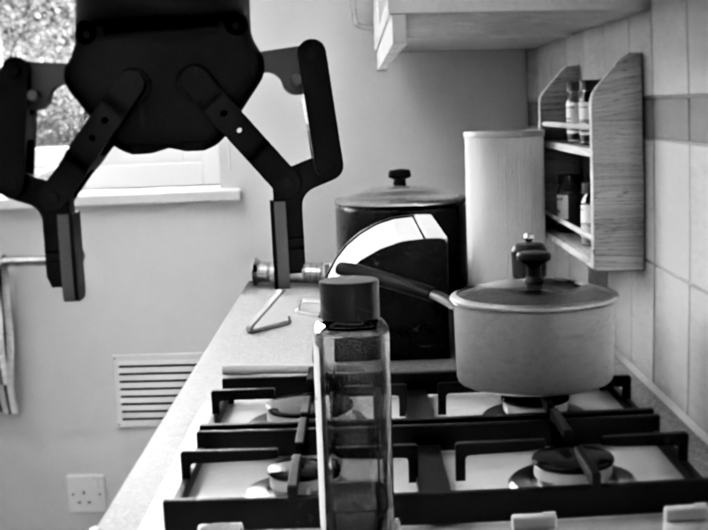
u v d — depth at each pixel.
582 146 1.510
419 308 1.600
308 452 1.145
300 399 1.282
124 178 2.531
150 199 2.372
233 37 0.476
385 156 2.395
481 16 1.423
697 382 1.209
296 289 2.286
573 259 1.923
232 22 0.476
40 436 2.475
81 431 2.473
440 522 0.939
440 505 0.937
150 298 2.434
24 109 0.471
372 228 1.935
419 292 1.331
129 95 0.467
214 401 1.270
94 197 2.371
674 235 1.286
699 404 1.202
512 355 1.185
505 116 2.383
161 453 1.200
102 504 2.486
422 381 1.372
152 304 2.436
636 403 1.310
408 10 1.346
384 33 1.654
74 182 0.476
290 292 2.251
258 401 1.384
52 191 0.474
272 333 1.840
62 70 0.478
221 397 1.269
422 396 1.334
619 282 1.578
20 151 0.473
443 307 1.600
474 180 1.759
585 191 1.564
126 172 2.529
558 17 1.462
